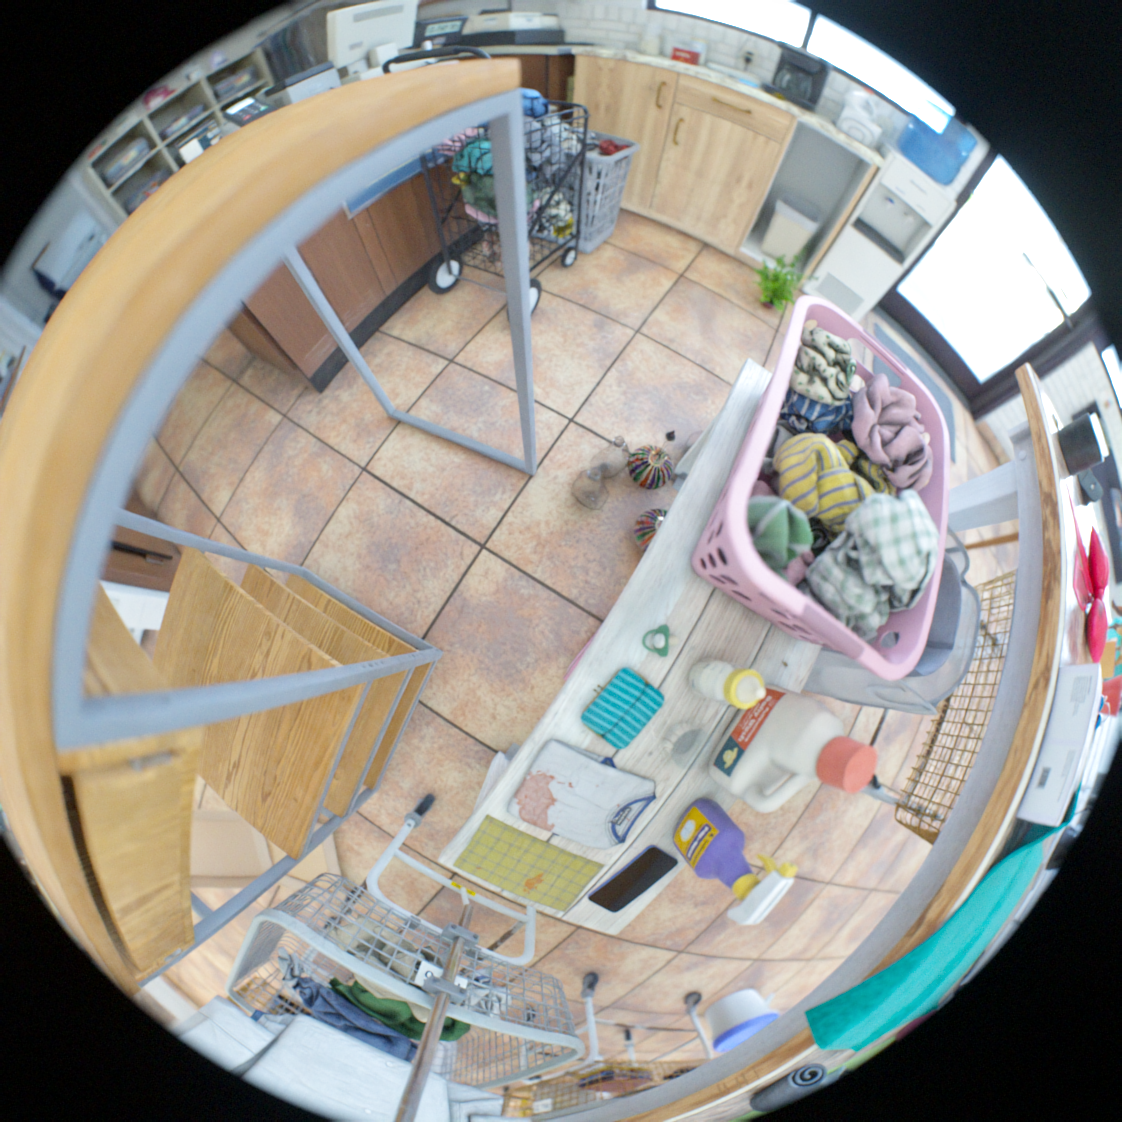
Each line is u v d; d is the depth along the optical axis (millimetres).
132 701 140
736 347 1174
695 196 1037
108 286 70
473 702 973
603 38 510
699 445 885
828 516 401
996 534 1042
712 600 560
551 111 816
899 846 792
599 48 492
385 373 1156
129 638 212
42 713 55
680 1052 558
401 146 133
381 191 725
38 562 59
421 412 1124
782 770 390
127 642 205
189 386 1199
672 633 552
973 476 1099
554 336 1173
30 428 56
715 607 558
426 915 831
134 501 896
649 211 1285
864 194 590
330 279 842
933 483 370
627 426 1108
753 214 975
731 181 873
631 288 1221
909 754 885
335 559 1044
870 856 803
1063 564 127
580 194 880
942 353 1136
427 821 905
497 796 509
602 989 744
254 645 534
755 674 408
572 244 1236
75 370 57
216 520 1073
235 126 294
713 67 453
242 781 486
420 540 1051
